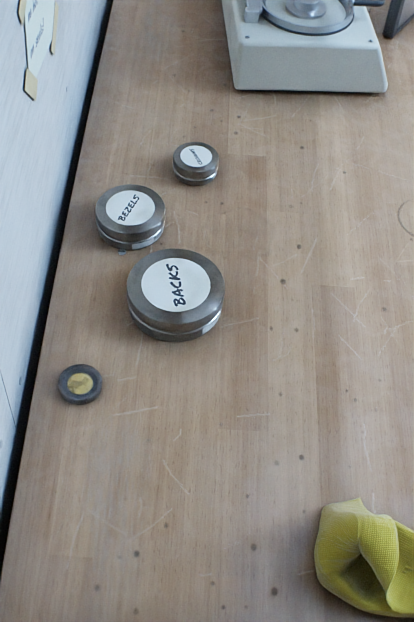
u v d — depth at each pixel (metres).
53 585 0.591
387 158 0.897
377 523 0.570
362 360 0.731
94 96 0.928
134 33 1.009
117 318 0.741
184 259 0.748
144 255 0.788
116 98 0.928
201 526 0.627
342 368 0.725
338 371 0.722
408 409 0.703
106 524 0.623
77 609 0.581
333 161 0.887
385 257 0.808
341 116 0.935
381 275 0.793
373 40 0.906
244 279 0.778
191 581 0.600
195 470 0.656
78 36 0.855
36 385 0.693
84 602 0.585
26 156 0.644
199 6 1.055
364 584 0.599
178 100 0.933
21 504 0.628
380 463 0.670
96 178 0.847
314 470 0.663
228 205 0.836
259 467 0.661
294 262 0.795
